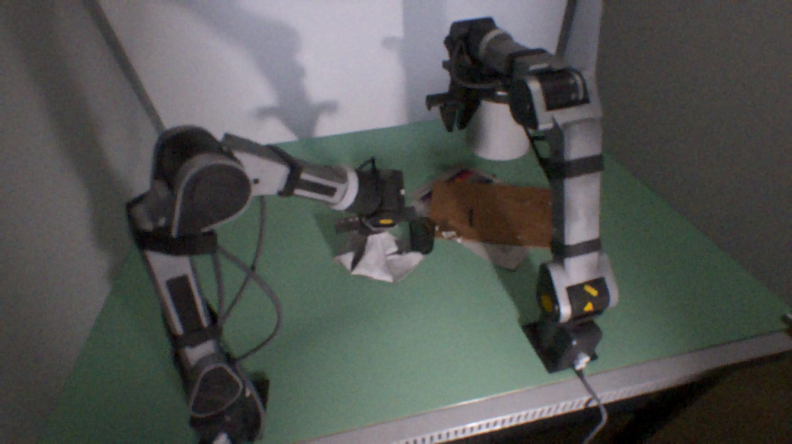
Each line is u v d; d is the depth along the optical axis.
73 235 0.678
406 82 1.114
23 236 0.577
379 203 0.496
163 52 0.939
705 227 0.770
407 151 1.083
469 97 0.749
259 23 0.937
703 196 0.762
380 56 1.049
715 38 0.685
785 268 0.636
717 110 0.704
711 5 0.682
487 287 0.705
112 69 0.889
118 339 0.665
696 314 0.639
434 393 0.564
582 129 0.441
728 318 0.630
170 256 0.341
